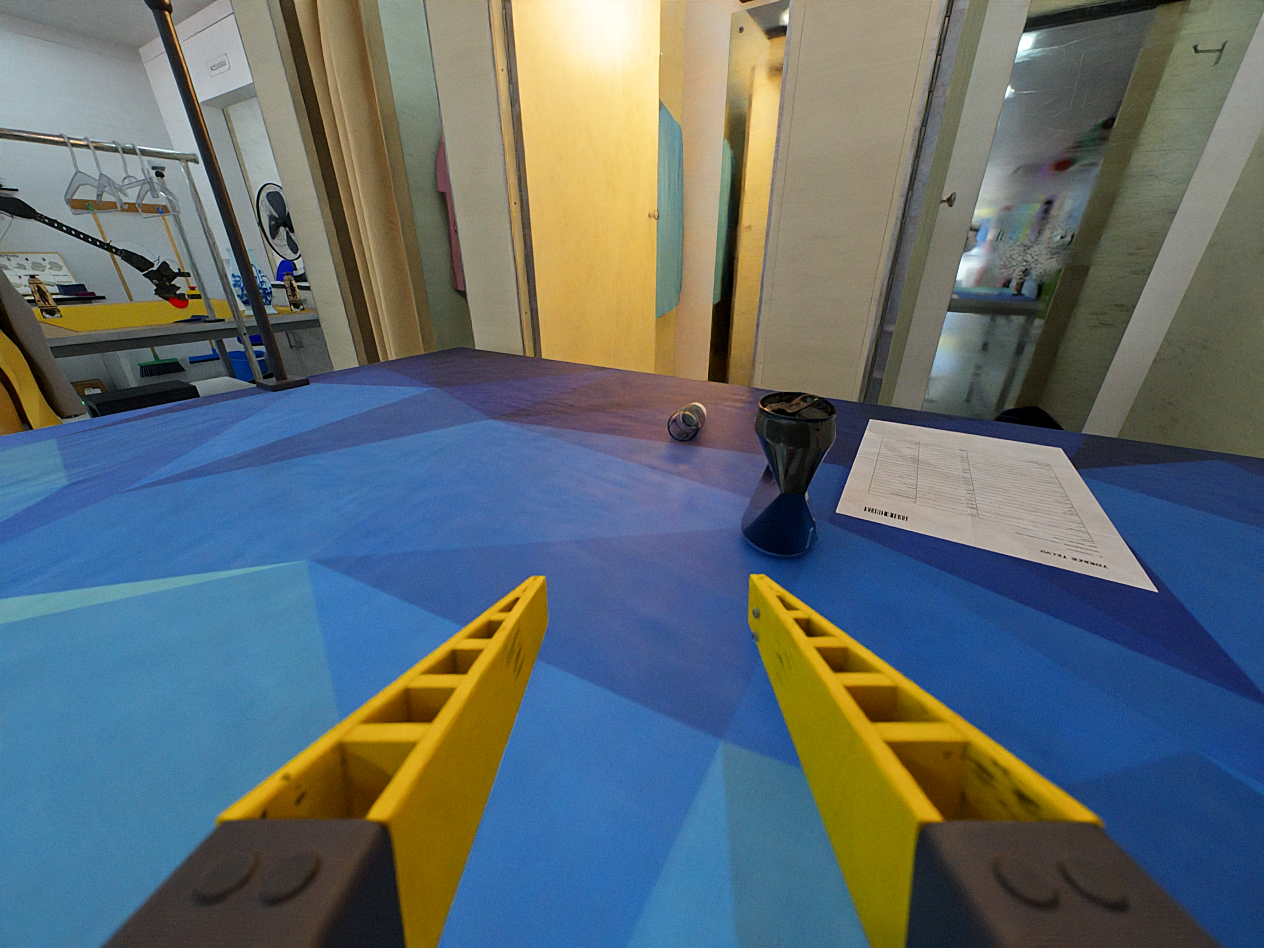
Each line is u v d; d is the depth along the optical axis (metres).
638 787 0.198
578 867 0.172
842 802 0.067
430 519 0.399
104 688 0.244
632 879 0.169
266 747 0.214
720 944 0.153
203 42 3.072
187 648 0.268
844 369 0.786
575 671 0.253
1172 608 0.298
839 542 0.367
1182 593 0.311
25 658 0.262
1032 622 0.287
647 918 0.159
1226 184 1.143
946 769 0.061
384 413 0.668
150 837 0.181
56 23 3.131
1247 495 0.438
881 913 0.056
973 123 1.334
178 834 0.182
